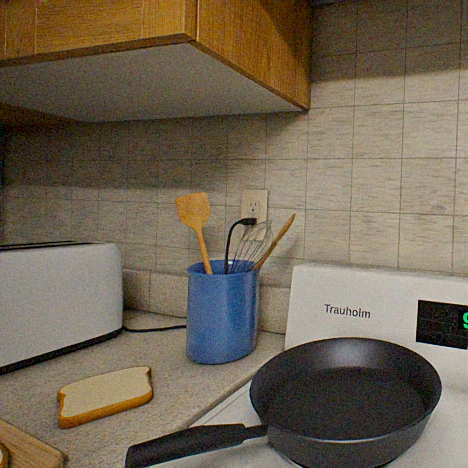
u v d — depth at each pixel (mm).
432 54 627
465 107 610
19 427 399
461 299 556
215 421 441
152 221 832
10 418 415
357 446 327
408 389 500
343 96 680
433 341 557
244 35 500
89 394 449
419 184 635
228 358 572
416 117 636
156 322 756
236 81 551
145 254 839
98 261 627
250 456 382
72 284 588
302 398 469
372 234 663
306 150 706
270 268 733
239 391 508
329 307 619
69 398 438
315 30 698
